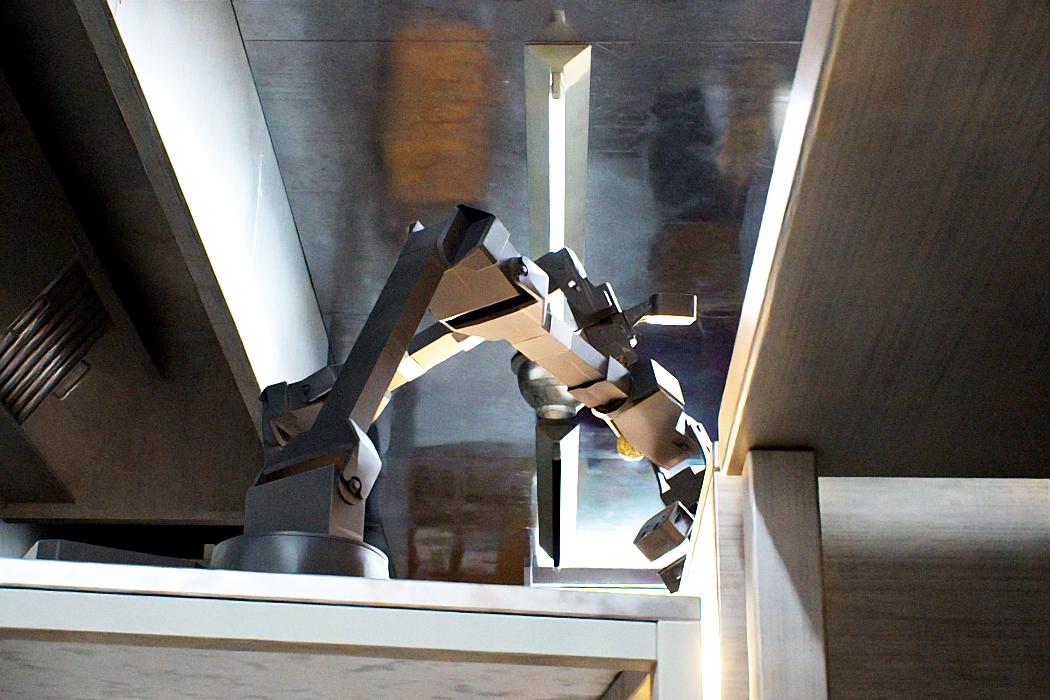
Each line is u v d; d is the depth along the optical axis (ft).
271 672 3.693
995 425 2.986
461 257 4.617
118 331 14.723
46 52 11.850
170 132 9.595
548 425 17.965
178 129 9.794
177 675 3.731
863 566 3.307
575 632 3.237
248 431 15.758
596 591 3.273
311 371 15.065
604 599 3.267
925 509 3.353
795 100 2.223
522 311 4.817
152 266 14.771
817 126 2.114
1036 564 3.303
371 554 3.907
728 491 3.376
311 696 3.891
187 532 18.715
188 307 15.498
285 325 13.632
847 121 2.102
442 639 3.197
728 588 3.294
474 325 4.909
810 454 3.093
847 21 1.914
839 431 3.024
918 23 1.915
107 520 15.344
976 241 2.377
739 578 3.302
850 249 2.405
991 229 2.345
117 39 8.551
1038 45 1.950
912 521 3.343
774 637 2.955
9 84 12.222
